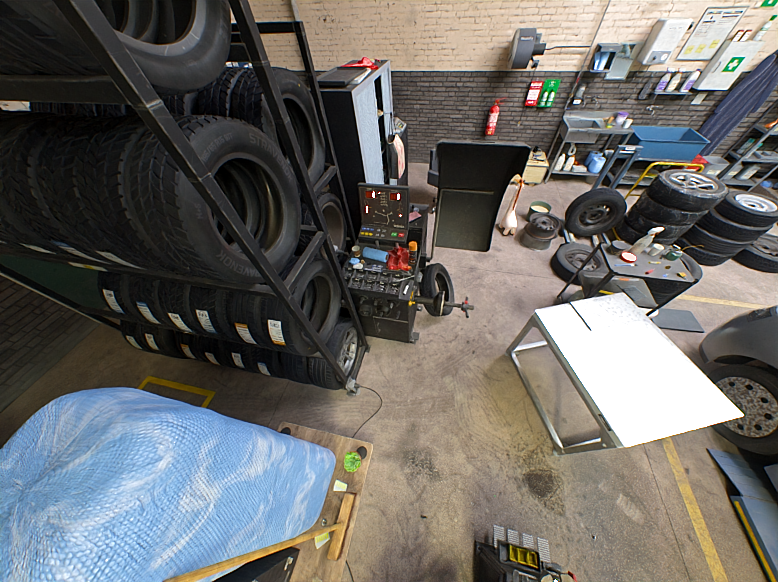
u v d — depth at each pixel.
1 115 0.871
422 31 3.545
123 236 0.799
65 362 2.520
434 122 4.411
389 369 2.359
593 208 3.061
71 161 0.754
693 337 2.457
